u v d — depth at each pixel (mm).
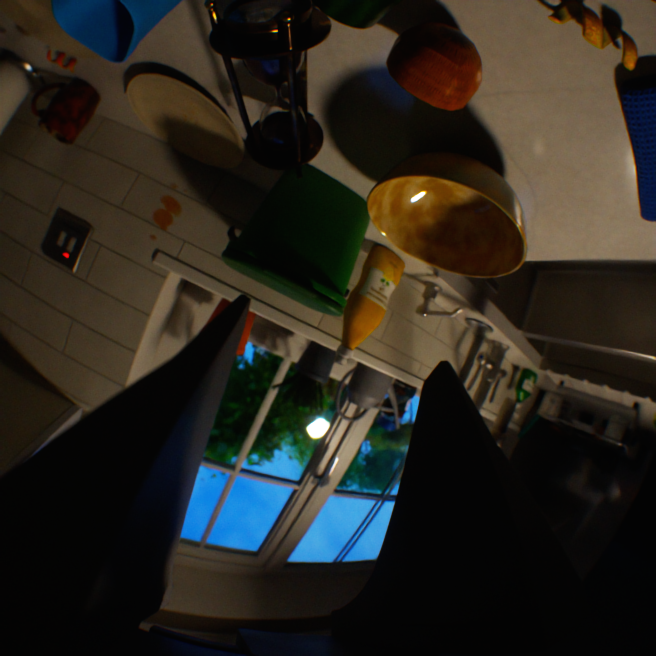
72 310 365
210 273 449
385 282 465
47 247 325
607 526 695
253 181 431
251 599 681
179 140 342
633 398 371
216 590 659
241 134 295
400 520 65
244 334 555
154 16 66
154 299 421
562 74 71
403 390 774
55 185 318
